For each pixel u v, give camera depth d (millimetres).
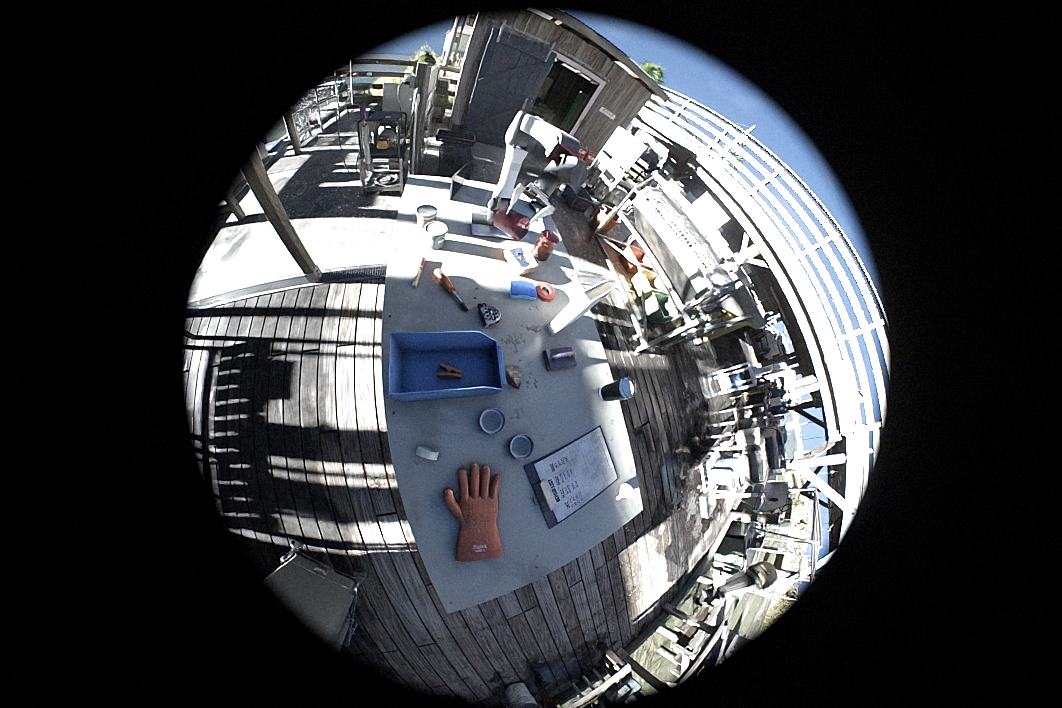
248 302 700
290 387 805
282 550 428
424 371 503
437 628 650
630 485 664
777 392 2578
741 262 2919
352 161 1430
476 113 2091
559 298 798
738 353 5079
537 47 1096
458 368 546
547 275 814
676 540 1697
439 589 319
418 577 786
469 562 382
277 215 477
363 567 663
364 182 1279
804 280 1758
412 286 551
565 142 335
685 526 1820
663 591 1382
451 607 306
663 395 2272
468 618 764
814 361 1866
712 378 3225
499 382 534
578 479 585
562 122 3567
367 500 852
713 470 1841
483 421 533
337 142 1381
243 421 553
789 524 2609
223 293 555
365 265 1265
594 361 770
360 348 1109
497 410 557
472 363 567
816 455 1831
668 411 2231
